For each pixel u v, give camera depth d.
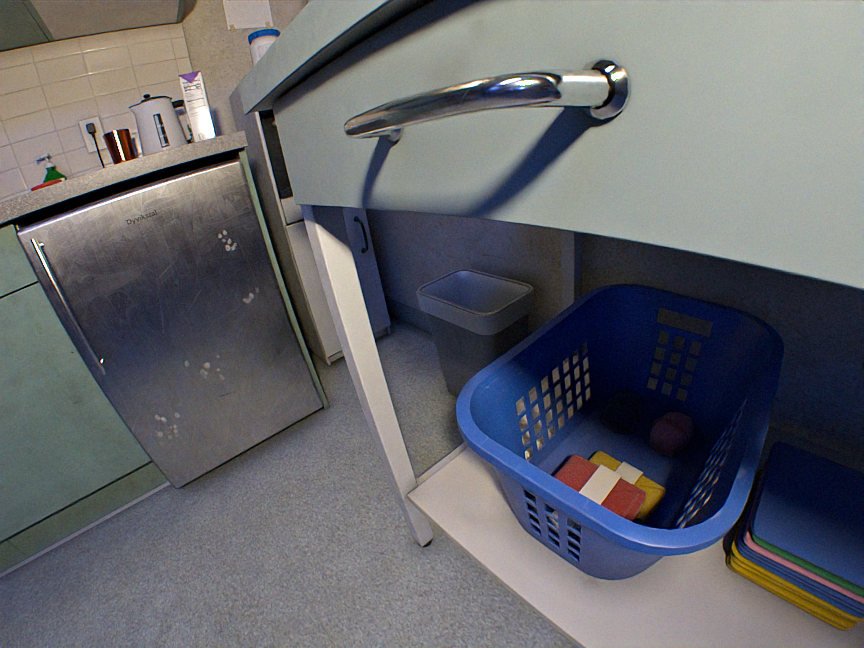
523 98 0.096
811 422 0.556
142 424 0.787
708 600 0.369
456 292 1.169
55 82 0.785
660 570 0.426
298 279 1.278
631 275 0.783
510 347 0.984
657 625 0.361
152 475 0.911
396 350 1.508
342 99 0.225
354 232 1.347
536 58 0.119
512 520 0.556
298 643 0.557
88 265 0.632
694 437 0.618
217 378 0.908
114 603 0.602
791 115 0.070
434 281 1.104
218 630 0.573
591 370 0.720
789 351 0.558
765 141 0.078
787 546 0.317
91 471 0.736
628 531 0.279
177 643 0.540
